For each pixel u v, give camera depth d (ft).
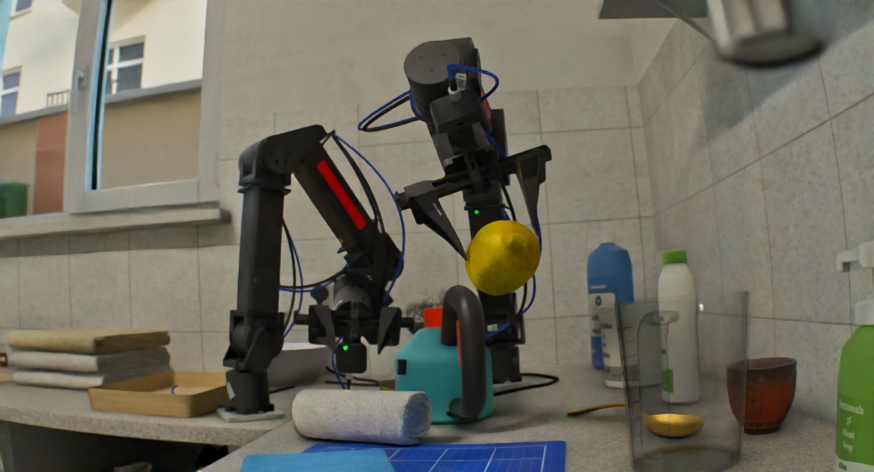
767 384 1.758
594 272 3.990
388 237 3.431
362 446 2.182
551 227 4.536
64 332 3.567
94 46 5.438
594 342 3.979
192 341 4.696
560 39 4.689
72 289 4.856
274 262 2.972
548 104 4.640
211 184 5.133
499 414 2.715
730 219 2.851
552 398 3.015
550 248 4.520
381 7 4.857
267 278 2.936
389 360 4.537
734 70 2.610
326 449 2.142
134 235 4.847
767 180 2.368
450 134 2.220
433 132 2.361
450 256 4.582
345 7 4.887
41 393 3.249
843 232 1.751
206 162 5.161
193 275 4.755
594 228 4.505
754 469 1.463
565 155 4.585
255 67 4.903
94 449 3.591
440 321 2.739
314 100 4.818
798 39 0.350
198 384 3.759
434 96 2.219
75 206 5.256
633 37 4.534
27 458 2.899
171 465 3.898
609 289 3.867
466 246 4.579
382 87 4.777
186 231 4.802
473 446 2.108
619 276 3.843
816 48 0.363
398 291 4.589
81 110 5.366
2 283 4.947
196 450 4.390
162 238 4.817
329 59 4.846
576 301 4.459
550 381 3.470
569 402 2.861
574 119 4.609
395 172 4.691
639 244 4.460
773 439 1.711
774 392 1.751
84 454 3.468
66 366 3.463
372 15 4.856
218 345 4.672
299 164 3.182
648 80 4.240
